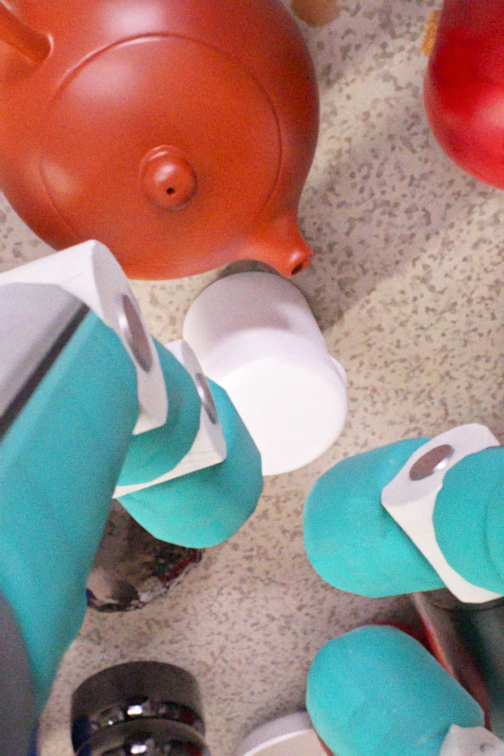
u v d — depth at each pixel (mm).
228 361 284
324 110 293
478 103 235
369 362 355
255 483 130
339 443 377
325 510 129
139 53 214
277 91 229
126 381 71
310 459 303
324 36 280
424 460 118
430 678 132
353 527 123
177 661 441
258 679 459
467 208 323
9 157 232
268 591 422
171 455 102
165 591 369
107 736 405
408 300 341
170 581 366
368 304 339
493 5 227
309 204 312
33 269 78
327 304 336
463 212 323
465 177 316
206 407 112
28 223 249
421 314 346
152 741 402
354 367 355
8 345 57
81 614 141
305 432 296
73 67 216
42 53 216
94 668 434
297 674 462
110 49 214
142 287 320
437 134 260
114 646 427
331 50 283
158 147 222
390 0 277
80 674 435
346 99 292
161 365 91
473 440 114
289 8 273
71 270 76
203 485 118
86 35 215
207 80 219
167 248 243
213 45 218
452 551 106
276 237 254
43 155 226
